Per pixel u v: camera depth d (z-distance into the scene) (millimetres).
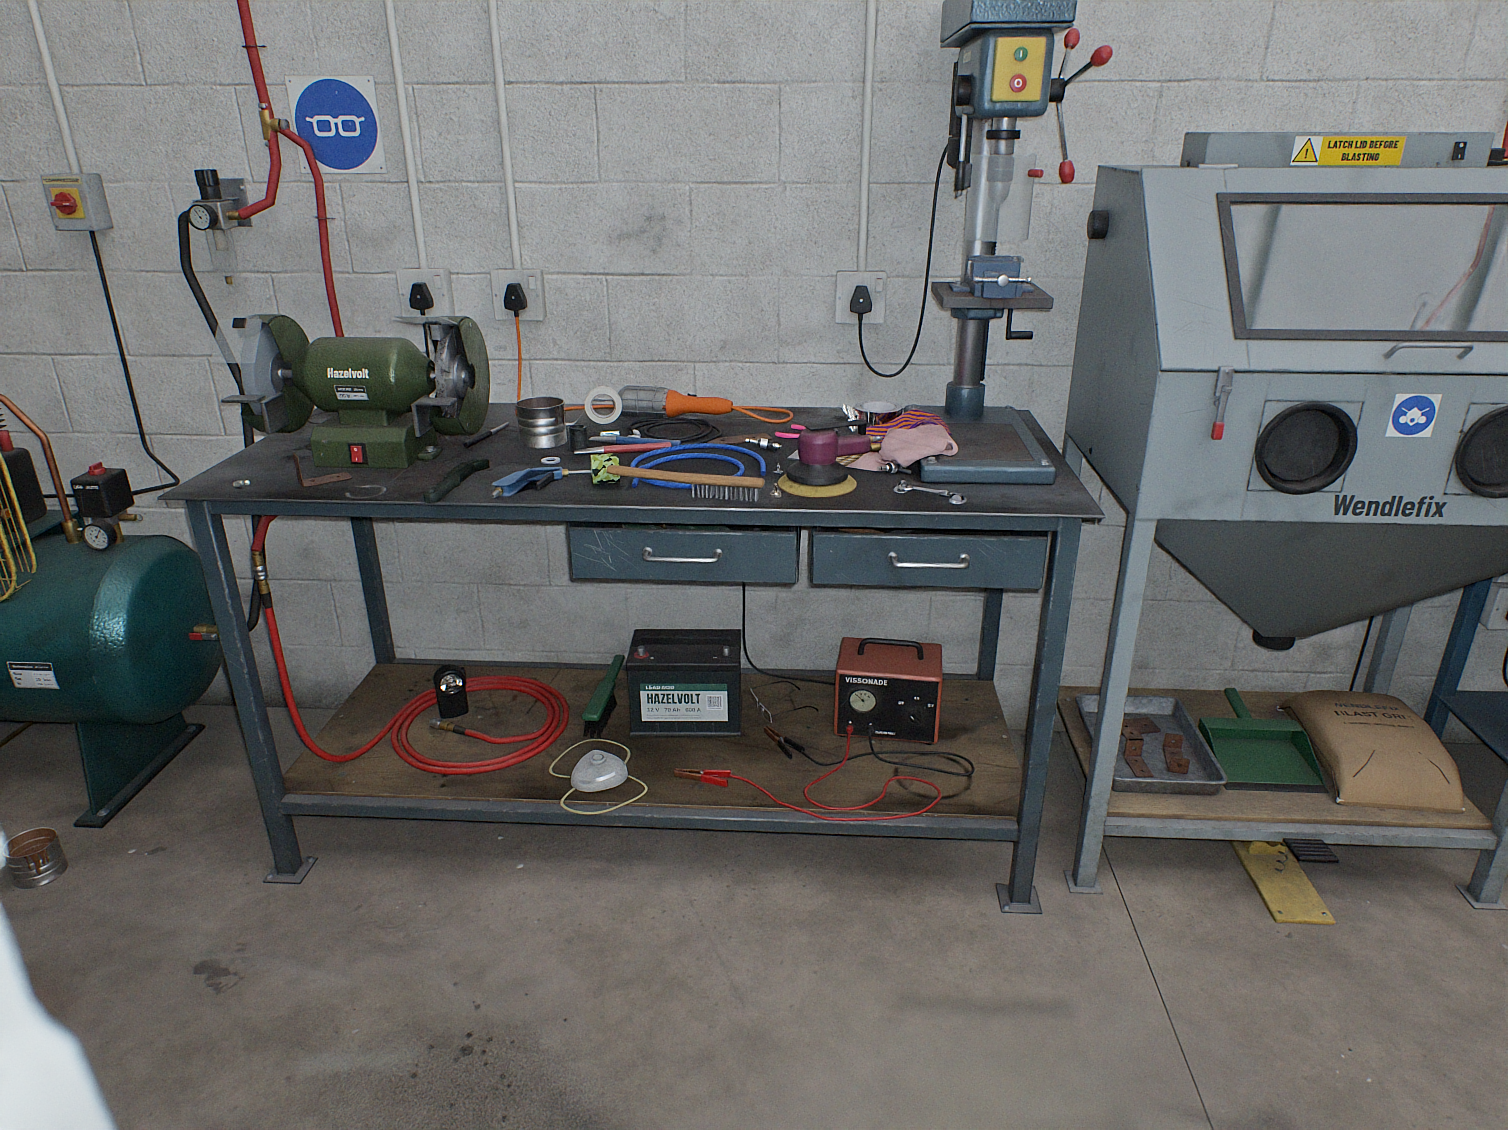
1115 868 2216
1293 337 1699
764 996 1891
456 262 2310
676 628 2662
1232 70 2061
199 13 2131
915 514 1739
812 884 2170
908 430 1956
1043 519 1764
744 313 2318
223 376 2453
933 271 2256
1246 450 1749
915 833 2055
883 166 2172
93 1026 1830
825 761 2249
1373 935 2031
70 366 2465
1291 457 1761
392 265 2321
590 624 2673
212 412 2492
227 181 2261
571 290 2319
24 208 2317
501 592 2650
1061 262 2232
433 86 2162
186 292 2374
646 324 2342
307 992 1901
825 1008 1865
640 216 2244
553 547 2587
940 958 1977
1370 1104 1681
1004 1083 1719
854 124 2142
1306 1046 1787
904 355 2335
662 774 2205
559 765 2237
